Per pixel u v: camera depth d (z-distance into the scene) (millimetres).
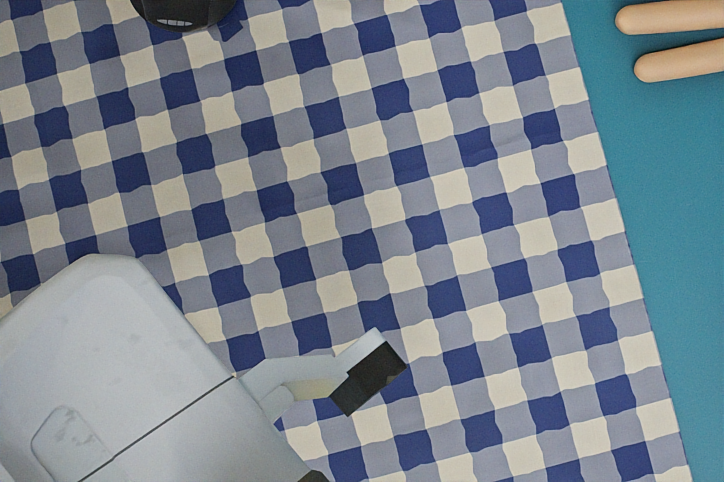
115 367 336
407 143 779
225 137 780
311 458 773
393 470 773
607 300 776
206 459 337
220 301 777
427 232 778
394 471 773
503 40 781
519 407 774
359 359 376
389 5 782
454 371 775
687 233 778
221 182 779
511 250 777
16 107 781
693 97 781
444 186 778
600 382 774
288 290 777
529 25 782
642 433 773
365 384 374
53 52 782
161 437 335
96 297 340
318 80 781
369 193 778
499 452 773
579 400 774
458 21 782
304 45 782
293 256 777
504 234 777
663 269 777
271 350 776
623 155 780
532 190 778
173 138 780
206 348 350
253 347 776
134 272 348
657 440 773
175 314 349
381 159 779
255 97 781
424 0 782
